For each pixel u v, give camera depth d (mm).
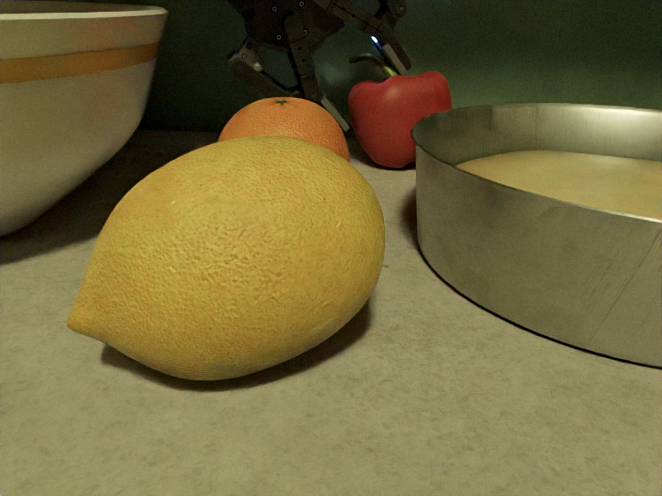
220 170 163
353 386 189
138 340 161
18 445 161
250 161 165
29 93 215
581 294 199
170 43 494
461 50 481
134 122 295
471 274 234
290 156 170
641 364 204
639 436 170
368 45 484
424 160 254
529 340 217
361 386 189
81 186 373
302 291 161
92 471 153
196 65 501
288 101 296
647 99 489
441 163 231
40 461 156
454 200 231
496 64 484
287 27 373
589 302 199
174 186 161
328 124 289
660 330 192
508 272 216
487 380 194
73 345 207
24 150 227
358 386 189
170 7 481
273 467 156
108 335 167
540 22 468
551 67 482
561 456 162
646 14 460
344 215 168
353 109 414
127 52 252
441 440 167
